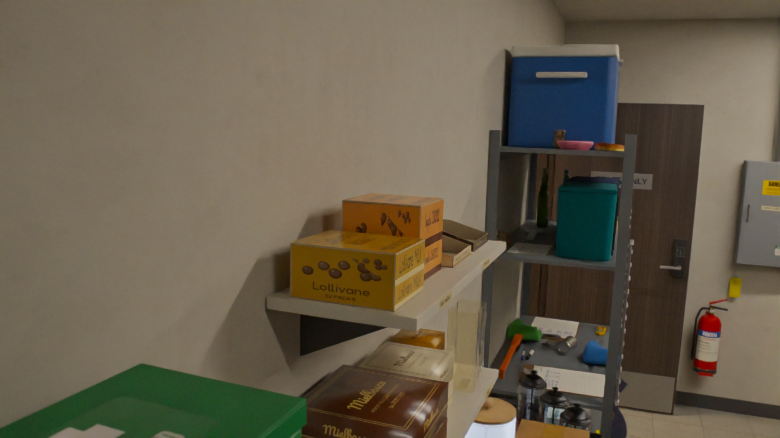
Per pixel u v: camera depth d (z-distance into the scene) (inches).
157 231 24.91
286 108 33.62
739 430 148.76
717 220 154.58
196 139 26.76
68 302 20.98
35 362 19.86
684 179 148.62
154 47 23.91
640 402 158.67
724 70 149.76
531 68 87.41
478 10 72.37
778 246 146.25
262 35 30.87
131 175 23.33
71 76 20.37
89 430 16.31
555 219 160.14
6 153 18.36
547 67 86.59
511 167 101.06
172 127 25.27
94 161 21.60
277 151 33.11
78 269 21.29
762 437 145.17
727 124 151.04
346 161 41.38
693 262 157.88
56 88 19.86
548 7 129.49
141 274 24.23
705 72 151.39
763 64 146.45
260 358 33.06
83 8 20.57
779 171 144.25
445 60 61.20
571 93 85.85
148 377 19.99
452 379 45.66
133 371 20.42
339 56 39.16
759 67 146.85
